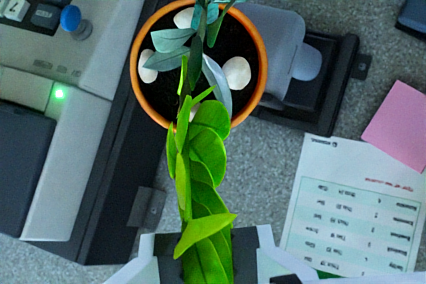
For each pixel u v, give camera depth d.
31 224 0.679
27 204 0.666
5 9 0.749
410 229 0.724
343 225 0.750
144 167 0.807
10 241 0.905
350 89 0.771
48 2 0.744
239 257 0.226
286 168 0.784
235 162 0.808
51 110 0.684
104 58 0.718
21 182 0.668
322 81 0.762
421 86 0.743
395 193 0.735
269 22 0.607
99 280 0.849
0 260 0.907
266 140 0.798
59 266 0.873
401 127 0.733
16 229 0.663
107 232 0.768
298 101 0.768
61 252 0.754
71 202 0.734
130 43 0.758
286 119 0.772
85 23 0.716
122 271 0.216
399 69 0.755
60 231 0.729
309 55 0.722
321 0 0.799
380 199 0.739
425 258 0.715
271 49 0.597
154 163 0.827
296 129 0.778
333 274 0.746
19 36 0.741
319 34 0.781
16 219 0.664
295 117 0.777
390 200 0.736
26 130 0.676
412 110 0.731
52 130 0.671
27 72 0.721
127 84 0.755
